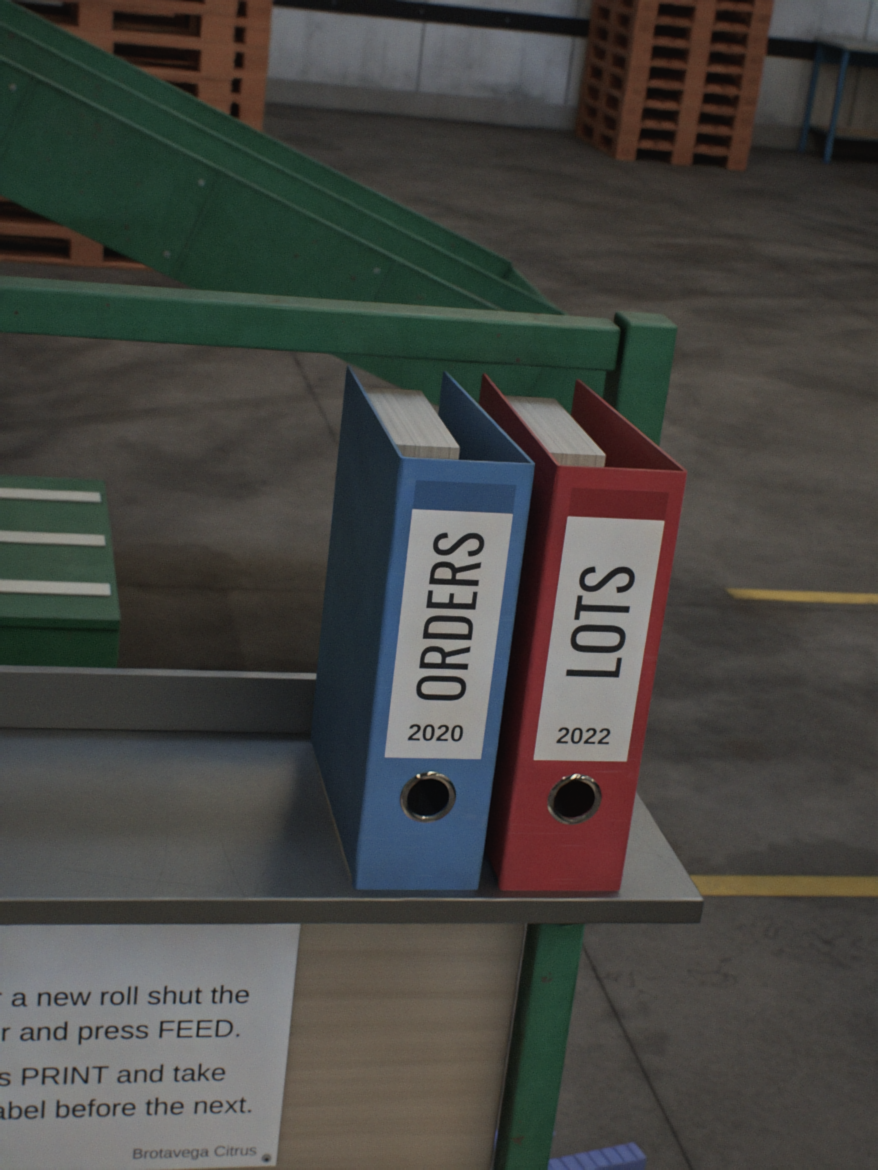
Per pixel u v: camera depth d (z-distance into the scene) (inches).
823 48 619.33
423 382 164.82
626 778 46.72
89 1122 57.16
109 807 48.88
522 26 599.69
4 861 45.82
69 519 111.49
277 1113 58.31
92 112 152.01
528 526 45.73
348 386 49.60
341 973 57.16
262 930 56.02
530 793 46.36
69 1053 56.22
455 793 45.94
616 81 577.52
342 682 48.85
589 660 45.41
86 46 196.21
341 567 49.62
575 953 57.28
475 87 604.54
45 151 152.36
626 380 51.26
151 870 46.17
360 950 57.01
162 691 52.94
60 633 98.26
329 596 51.26
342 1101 58.74
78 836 47.32
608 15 591.24
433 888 46.78
